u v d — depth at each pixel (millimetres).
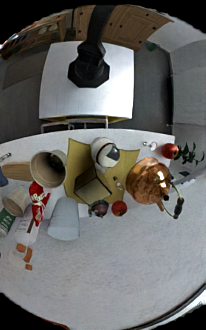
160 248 239
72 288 108
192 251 180
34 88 562
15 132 694
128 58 262
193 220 318
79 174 280
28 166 184
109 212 398
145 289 108
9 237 182
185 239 242
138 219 388
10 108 538
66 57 200
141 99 945
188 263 143
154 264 185
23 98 563
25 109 635
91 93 329
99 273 171
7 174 168
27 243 140
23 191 230
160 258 201
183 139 1021
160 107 1043
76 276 151
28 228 168
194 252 172
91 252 242
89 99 340
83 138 240
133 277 155
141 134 279
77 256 220
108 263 207
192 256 161
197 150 828
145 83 846
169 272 141
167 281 113
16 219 284
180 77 614
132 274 165
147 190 258
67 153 243
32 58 312
